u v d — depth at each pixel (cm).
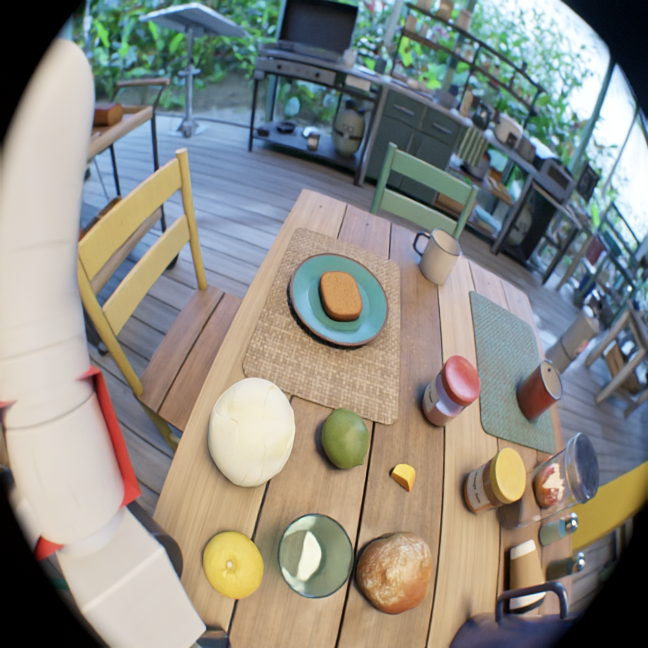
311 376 42.5
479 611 24.6
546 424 47.0
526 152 185.4
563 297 260.5
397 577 23.4
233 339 43.2
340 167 266.3
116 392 96.2
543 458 42.2
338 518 31.6
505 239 236.8
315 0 181.3
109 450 10.5
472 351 54.6
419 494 35.4
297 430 37.5
